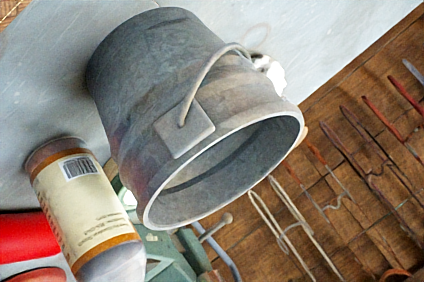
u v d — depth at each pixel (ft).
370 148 5.900
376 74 6.030
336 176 6.022
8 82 1.068
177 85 1.002
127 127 1.041
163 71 1.022
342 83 6.206
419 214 5.512
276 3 1.452
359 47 2.168
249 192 6.294
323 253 5.786
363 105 6.036
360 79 6.111
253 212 6.413
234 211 6.533
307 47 1.846
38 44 1.027
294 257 6.072
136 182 1.036
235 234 6.467
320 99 6.336
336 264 5.823
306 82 2.148
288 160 6.334
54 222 1.263
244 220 6.448
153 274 2.284
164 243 2.322
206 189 1.378
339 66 2.222
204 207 1.345
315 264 5.941
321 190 6.080
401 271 5.093
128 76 1.059
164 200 1.295
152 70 1.033
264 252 6.254
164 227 1.208
